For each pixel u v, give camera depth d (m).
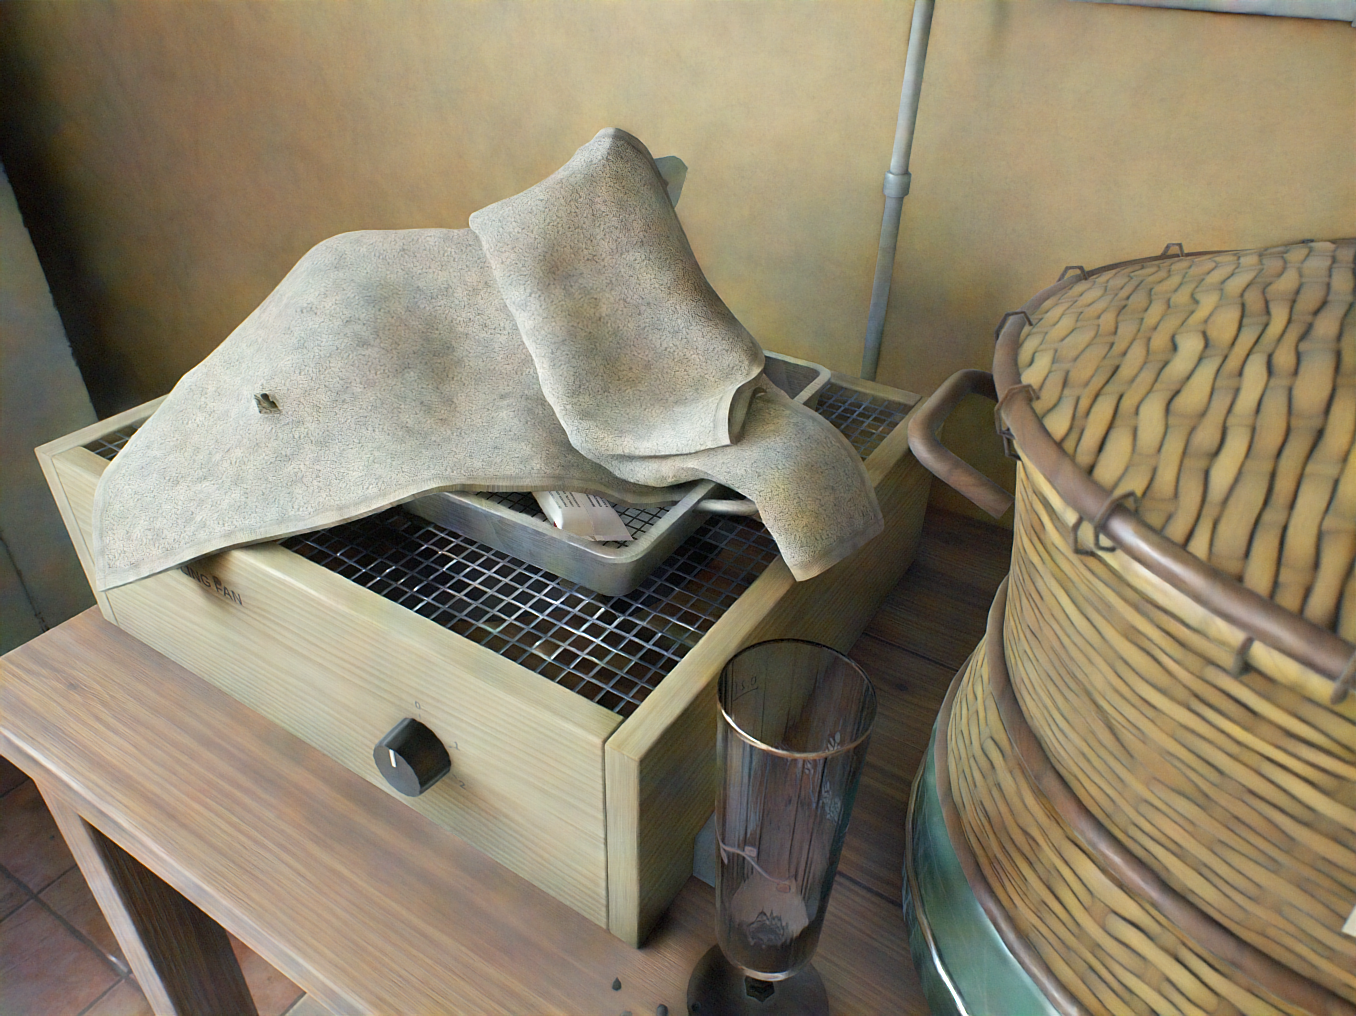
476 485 0.488
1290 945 0.276
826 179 0.716
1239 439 0.258
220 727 0.574
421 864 0.499
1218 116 0.568
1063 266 0.654
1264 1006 0.289
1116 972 0.320
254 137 1.047
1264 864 0.268
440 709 0.456
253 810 0.525
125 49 1.096
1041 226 0.649
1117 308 0.339
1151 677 0.274
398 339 0.550
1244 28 0.543
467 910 0.478
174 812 0.523
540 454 0.517
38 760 0.553
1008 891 0.361
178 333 1.327
